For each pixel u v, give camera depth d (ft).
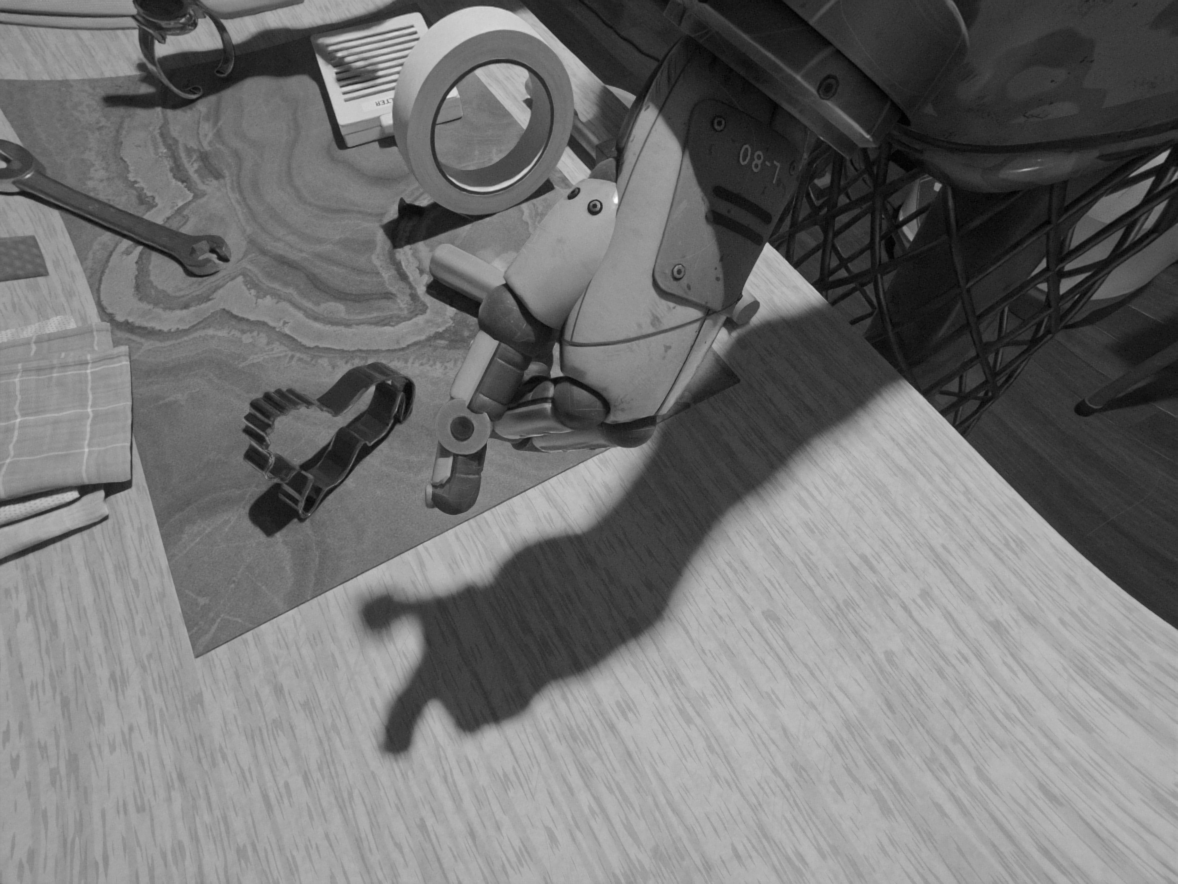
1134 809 0.866
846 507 1.071
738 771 0.895
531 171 1.371
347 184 1.481
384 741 0.930
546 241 0.481
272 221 1.433
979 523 1.050
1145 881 0.836
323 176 1.498
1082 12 1.255
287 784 0.907
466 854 0.860
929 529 1.048
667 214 0.456
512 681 0.961
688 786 0.889
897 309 2.481
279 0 1.819
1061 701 0.921
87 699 0.972
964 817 0.858
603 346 0.485
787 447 1.128
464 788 0.898
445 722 0.938
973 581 1.006
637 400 0.514
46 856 0.885
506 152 1.511
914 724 0.914
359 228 1.411
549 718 0.935
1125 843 0.850
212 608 1.024
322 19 1.812
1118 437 4.118
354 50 1.625
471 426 0.526
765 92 0.413
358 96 1.544
